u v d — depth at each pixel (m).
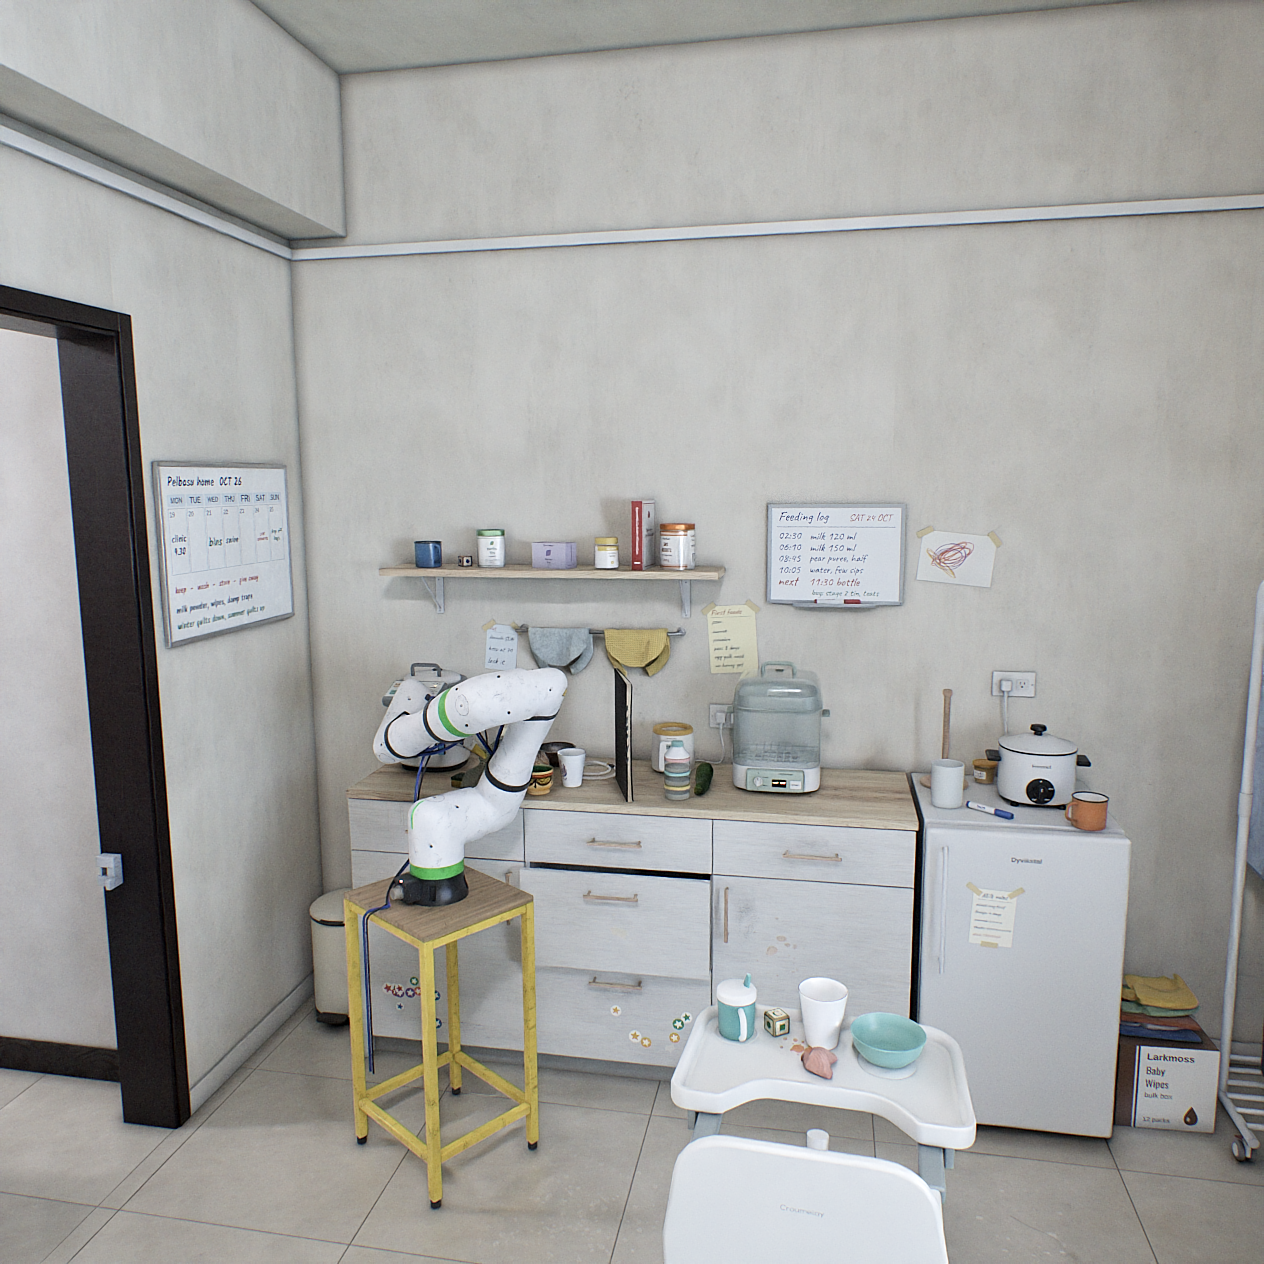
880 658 3.052
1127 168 2.737
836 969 2.728
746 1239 1.267
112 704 2.589
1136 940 3.023
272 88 2.747
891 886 2.672
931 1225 1.193
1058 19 2.719
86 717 2.811
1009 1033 2.619
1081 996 2.569
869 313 2.919
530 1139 2.636
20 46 1.895
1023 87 2.759
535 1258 2.277
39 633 2.802
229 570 2.921
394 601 3.334
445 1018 2.983
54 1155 2.639
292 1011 3.329
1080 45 2.718
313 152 2.971
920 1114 1.563
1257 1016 2.986
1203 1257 2.265
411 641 3.343
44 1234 2.361
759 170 2.922
